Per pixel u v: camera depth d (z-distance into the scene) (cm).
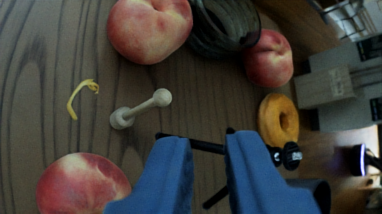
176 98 27.4
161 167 5.2
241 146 5.8
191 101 28.7
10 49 16.4
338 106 178.3
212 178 28.3
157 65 26.7
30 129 17.0
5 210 13.3
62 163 13.6
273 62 29.6
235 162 5.2
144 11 18.1
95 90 21.6
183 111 27.7
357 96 161.0
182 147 6.3
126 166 22.2
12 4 16.4
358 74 160.1
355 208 283.9
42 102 18.1
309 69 206.0
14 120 16.0
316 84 177.1
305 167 184.2
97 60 22.3
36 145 17.1
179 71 28.4
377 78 145.1
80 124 20.2
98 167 14.4
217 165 29.2
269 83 31.6
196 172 27.1
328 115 186.7
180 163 5.4
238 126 32.8
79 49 21.2
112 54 23.5
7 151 15.0
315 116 198.6
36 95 17.8
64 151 18.7
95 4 23.0
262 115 33.2
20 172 15.5
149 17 18.1
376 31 379.3
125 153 22.4
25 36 17.5
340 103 176.7
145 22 18.1
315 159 198.9
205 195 27.2
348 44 168.7
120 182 14.9
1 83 15.5
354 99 161.9
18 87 16.7
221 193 23.4
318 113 196.0
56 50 19.7
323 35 290.0
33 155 16.7
